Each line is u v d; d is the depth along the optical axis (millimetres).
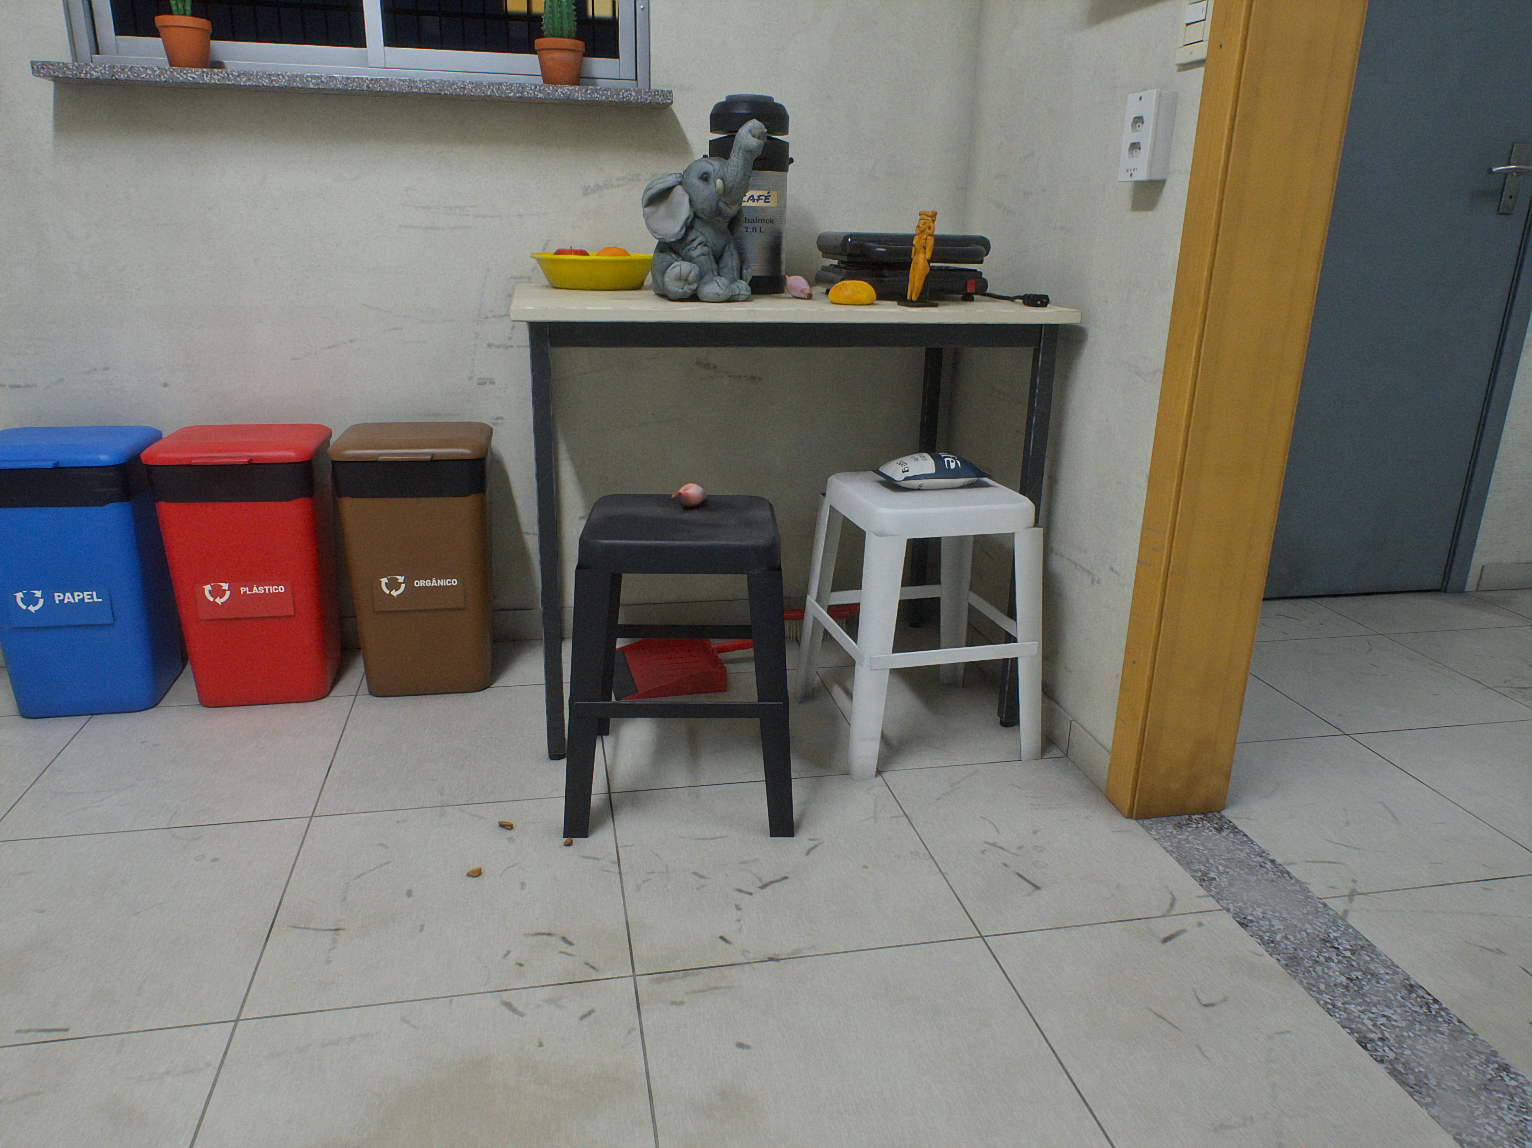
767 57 2090
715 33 2059
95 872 1500
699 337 1666
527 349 2172
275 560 1928
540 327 1610
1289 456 2599
